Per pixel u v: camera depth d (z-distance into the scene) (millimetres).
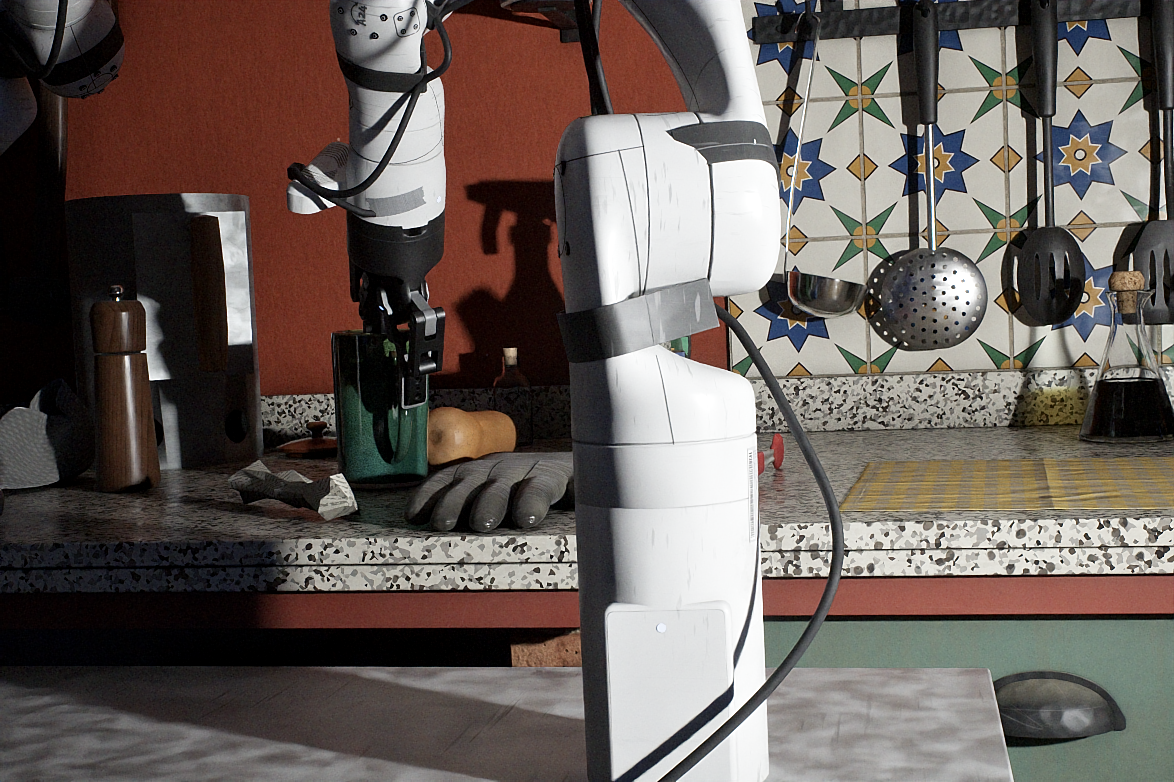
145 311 1419
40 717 978
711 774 764
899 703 922
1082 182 1610
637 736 766
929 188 1601
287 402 1773
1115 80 1598
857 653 1090
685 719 763
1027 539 1029
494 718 929
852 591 1064
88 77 1218
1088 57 1600
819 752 835
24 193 1836
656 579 761
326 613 1098
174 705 993
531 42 1713
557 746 867
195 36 1784
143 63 1798
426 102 1150
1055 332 1625
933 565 1042
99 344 1396
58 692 1040
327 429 1766
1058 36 1604
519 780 810
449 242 1746
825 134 1654
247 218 1653
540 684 1004
